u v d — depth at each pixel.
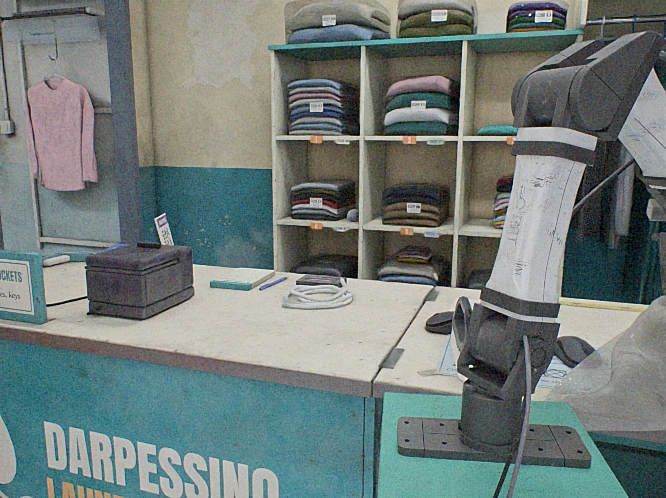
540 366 0.581
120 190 3.163
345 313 1.221
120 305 1.176
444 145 2.696
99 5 3.199
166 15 3.071
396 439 0.637
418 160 2.750
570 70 0.553
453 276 2.396
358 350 1.011
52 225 3.608
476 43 2.283
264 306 1.269
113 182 3.389
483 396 0.592
